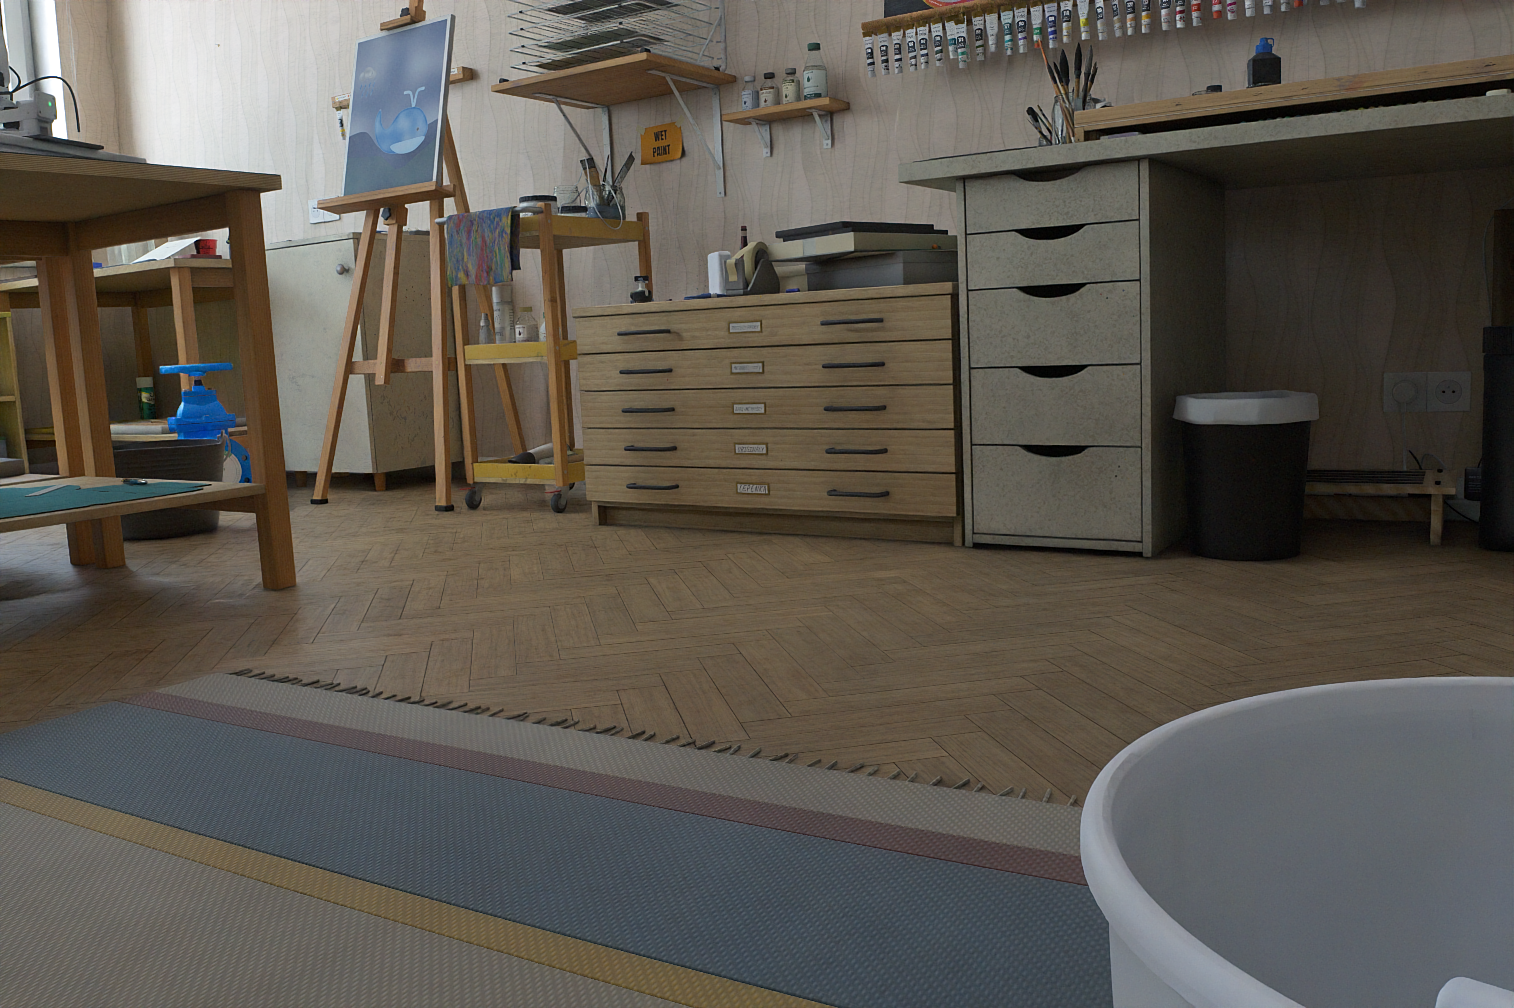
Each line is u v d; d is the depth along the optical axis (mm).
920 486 2427
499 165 3897
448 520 3130
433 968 837
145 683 1651
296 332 3935
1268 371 2738
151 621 2053
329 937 887
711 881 956
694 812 1099
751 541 2592
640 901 926
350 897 953
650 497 2799
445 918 912
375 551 2688
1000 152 2213
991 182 2263
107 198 2209
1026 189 2229
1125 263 2151
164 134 4850
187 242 4573
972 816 1061
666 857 1004
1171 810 416
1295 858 455
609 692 1516
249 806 1157
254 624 1996
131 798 1189
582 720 1407
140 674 1701
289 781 1222
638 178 3608
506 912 917
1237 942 444
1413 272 2551
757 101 3290
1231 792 439
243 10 4483
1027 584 2034
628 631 1834
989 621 1790
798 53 3266
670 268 3590
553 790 1168
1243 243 2728
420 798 1161
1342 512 2371
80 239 2520
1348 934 462
